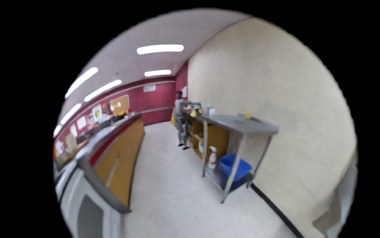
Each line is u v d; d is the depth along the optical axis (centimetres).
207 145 131.4
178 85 320.0
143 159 171.9
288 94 44.4
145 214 82.6
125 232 55.7
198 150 186.2
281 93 50.2
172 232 71.9
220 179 105.2
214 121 68.5
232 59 72.4
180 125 191.8
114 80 132.0
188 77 209.8
